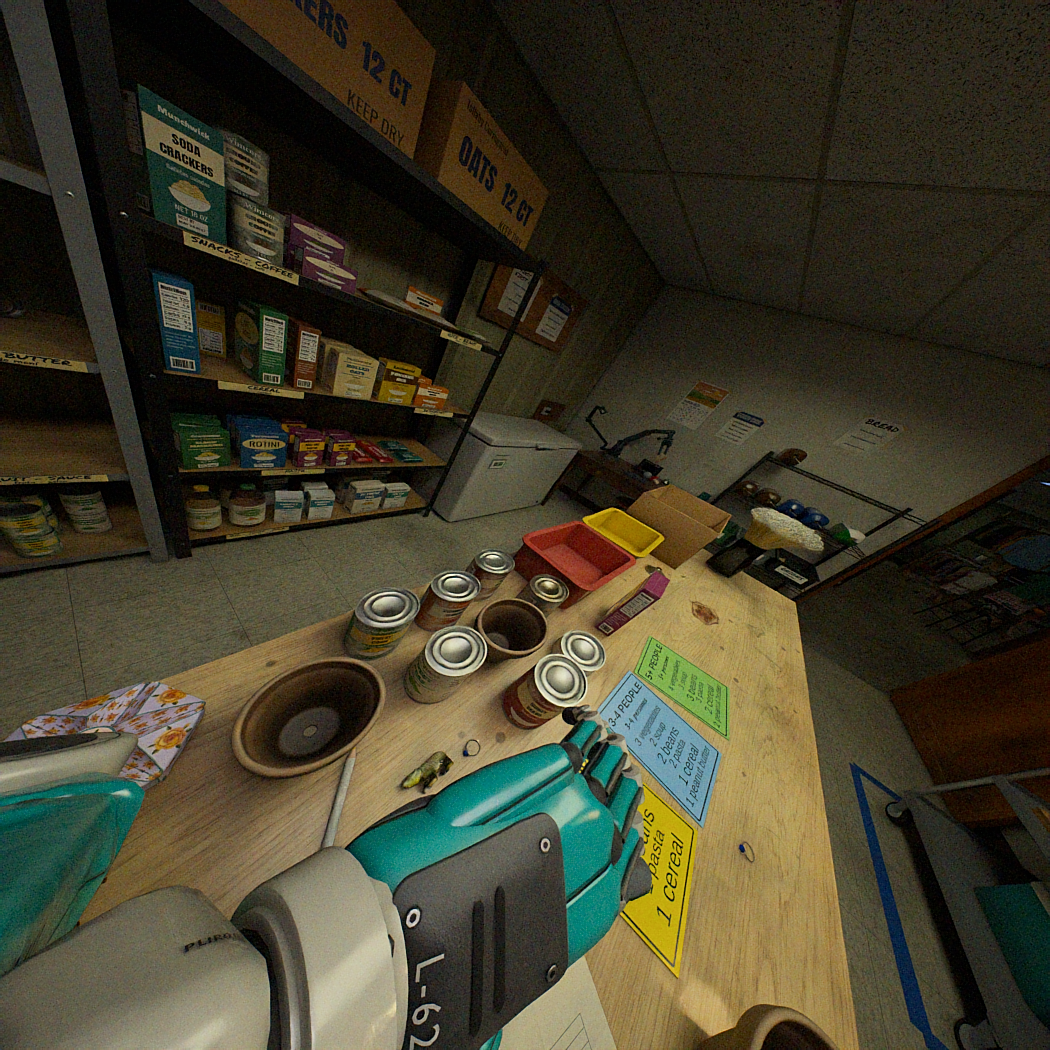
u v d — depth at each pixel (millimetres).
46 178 536
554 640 576
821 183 1073
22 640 839
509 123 1193
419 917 61
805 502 2215
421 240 1290
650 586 577
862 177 998
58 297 870
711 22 771
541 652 542
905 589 5304
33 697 759
